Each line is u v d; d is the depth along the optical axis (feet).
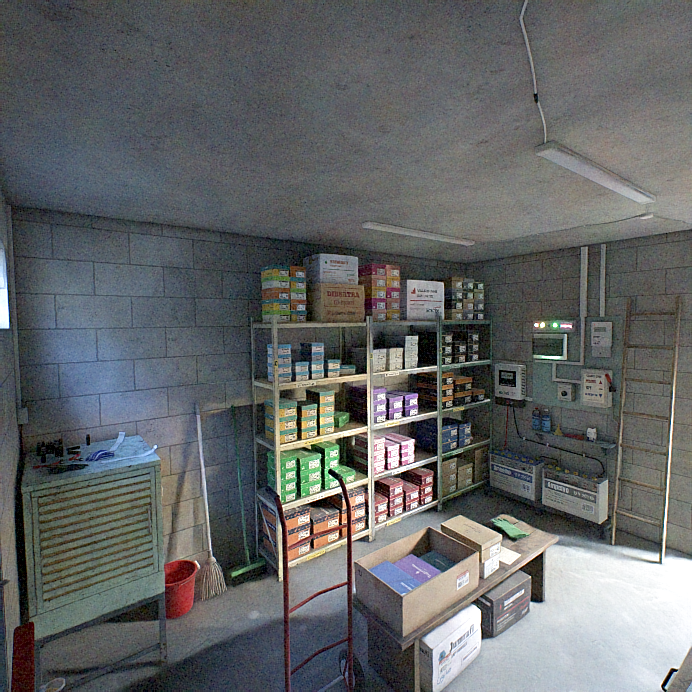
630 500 11.616
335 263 10.657
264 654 7.579
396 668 6.718
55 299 7.930
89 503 6.586
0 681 4.278
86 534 6.532
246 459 10.465
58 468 6.620
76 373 8.175
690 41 3.320
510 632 8.032
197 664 7.376
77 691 6.864
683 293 10.468
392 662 6.793
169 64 3.520
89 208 7.771
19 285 7.591
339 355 12.188
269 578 9.843
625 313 11.528
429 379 13.567
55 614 6.347
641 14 3.018
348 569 6.411
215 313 9.860
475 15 3.005
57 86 3.819
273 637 7.988
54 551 6.283
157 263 9.033
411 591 6.267
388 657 6.870
